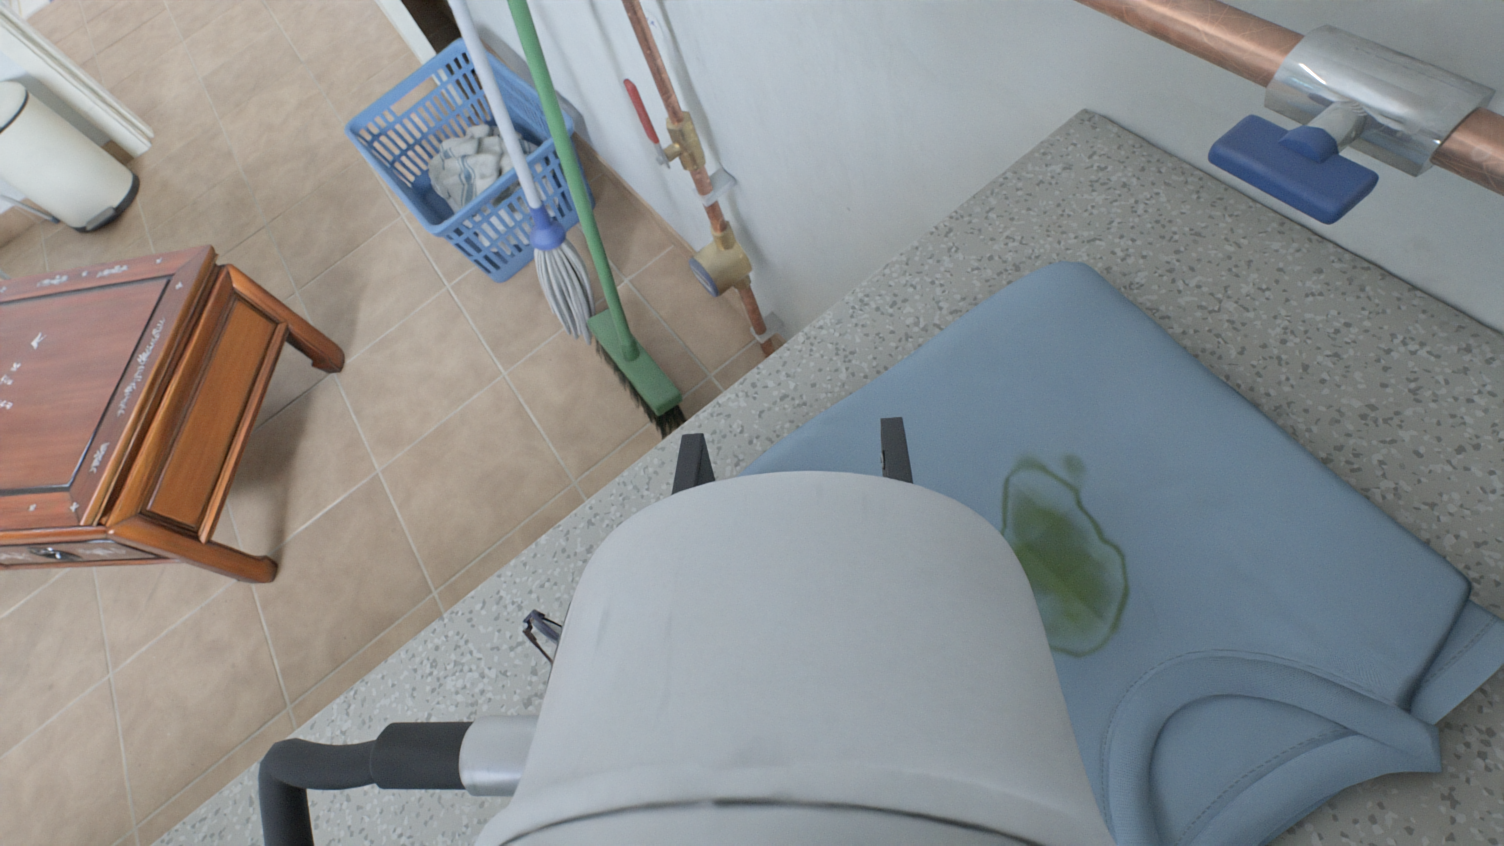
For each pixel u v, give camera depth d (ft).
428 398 5.319
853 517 0.335
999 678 0.287
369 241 6.320
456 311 5.656
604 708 0.292
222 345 4.641
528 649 1.082
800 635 0.288
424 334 5.629
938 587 0.312
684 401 4.755
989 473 0.990
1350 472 0.915
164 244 7.102
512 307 5.525
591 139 5.546
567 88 5.055
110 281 4.699
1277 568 0.842
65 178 7.084
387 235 6.295
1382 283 1.013
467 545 4.667
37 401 4.313
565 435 4.867
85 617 5.187
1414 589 0.794
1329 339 0.996
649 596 0.326
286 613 4.775
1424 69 0.731
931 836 0.198
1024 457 0.985
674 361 4.920
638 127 4.106
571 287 4.745
